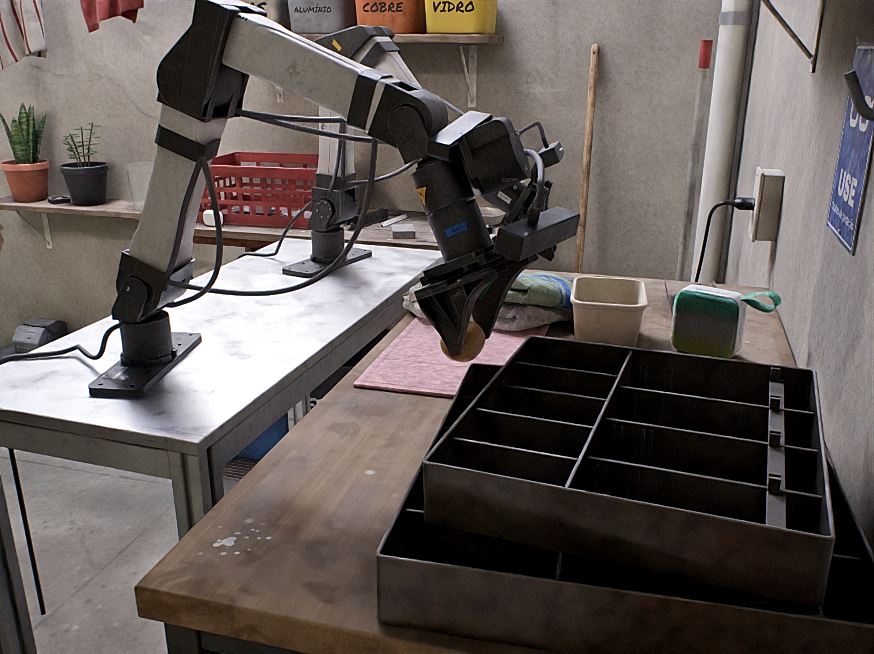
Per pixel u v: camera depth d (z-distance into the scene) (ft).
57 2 8.607
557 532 1.801
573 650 1.757
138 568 6.549
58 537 6.956
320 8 7.227
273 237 7.262
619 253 7.825
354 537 2.185
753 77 6.584
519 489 1.802
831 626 1.599
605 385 2.442
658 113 7.315
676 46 7.095
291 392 3.428
